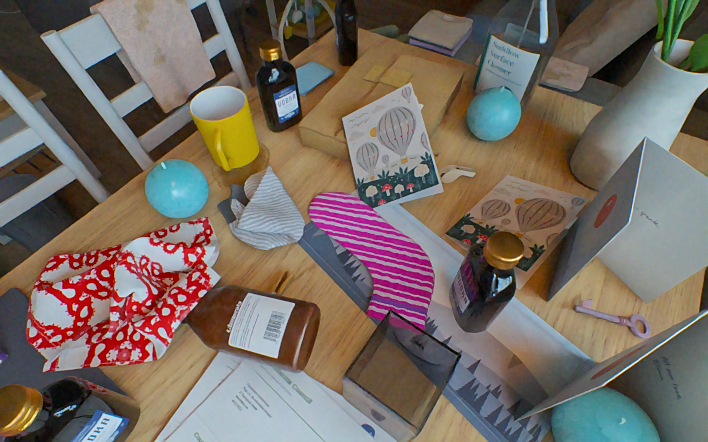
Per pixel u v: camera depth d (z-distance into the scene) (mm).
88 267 481
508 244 326
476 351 411
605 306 439
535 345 413
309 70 709
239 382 393
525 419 371
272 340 368
